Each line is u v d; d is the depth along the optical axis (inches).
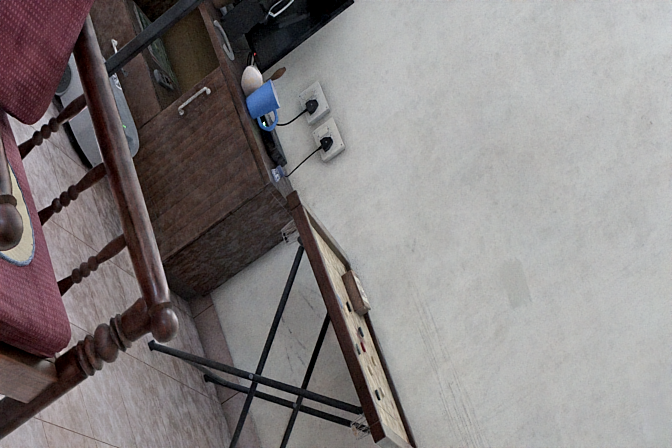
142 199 75.68
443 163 158.19
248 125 155.00
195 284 169.07
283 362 166.41
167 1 178.80
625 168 144.77
